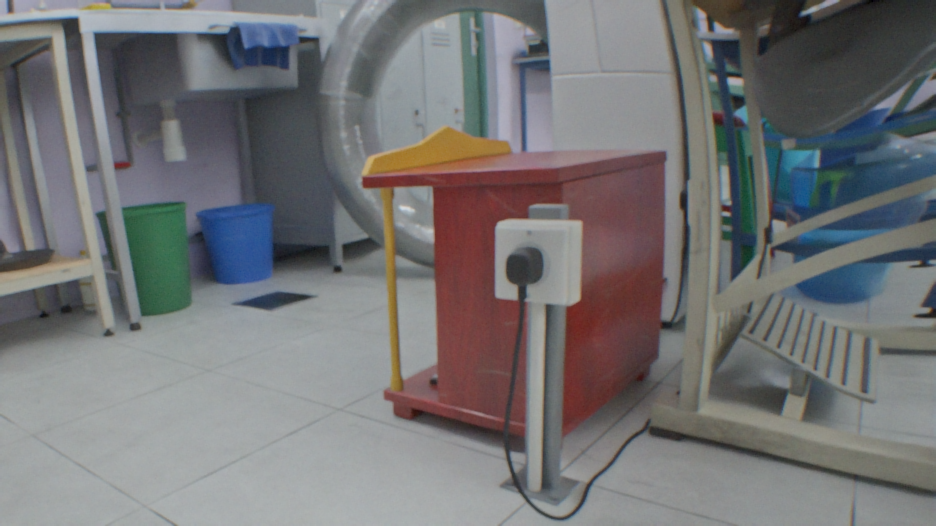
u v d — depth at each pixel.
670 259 1.316
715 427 0.861
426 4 1.827
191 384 1.352
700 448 0.879
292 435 1.062
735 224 1.559
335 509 0.835
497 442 0.969
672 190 1.269
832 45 0.900
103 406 1.280
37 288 2.085
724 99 1.451
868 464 0.684
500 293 0.756
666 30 1.149
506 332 0.882
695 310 0.844
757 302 1.302
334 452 0.989
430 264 2.080
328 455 0.981
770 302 1.099
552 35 1.348
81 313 2.125
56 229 2.166
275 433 1.076
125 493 0.933
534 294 0.726
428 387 1.071
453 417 0.989
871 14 0.885
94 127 1.653
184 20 1.758
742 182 1.547
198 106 2.463
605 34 1.258
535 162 0.865
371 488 0.877
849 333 1.017
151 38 1.937
